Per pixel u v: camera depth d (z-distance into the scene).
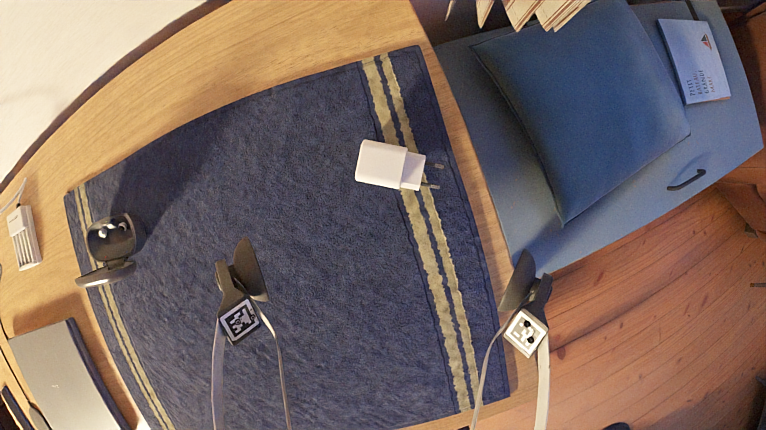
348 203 0.329
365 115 0.320
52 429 0.417
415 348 0.341
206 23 0.320
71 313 0.371
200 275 0.345
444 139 0.319
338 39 0.317
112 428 0.365
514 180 0.567
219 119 0.327
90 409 0.365
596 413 1.117
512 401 0.347
